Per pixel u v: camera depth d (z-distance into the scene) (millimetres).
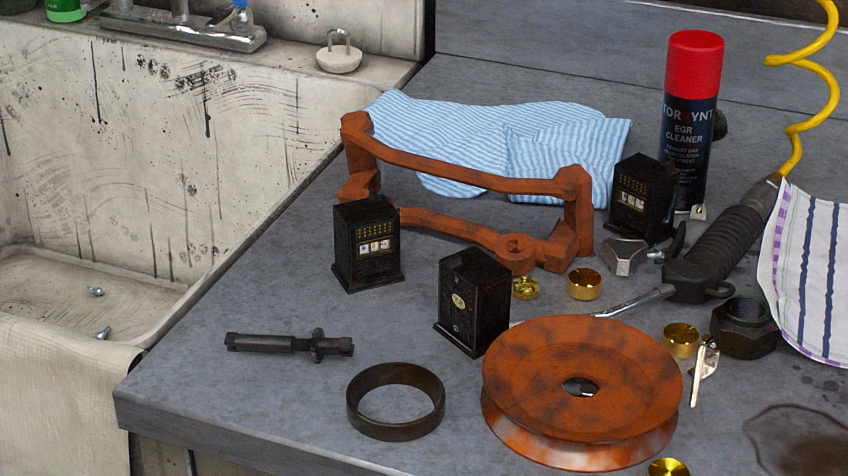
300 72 1244
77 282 1449
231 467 798
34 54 1350
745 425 749
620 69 1177
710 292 841
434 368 796
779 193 959
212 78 1272
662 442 730
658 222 918
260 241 929
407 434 730
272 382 782
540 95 1160
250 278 885
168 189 1373
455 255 799
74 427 871
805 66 1016
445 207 976
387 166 1035
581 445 715
